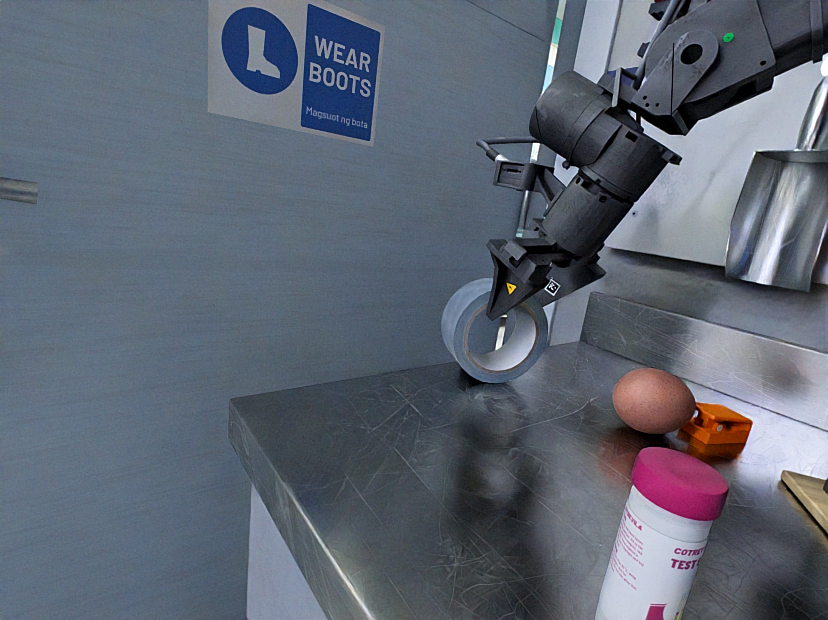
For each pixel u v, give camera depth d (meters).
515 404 0.424
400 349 0.689
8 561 0.447
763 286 0.509
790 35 0.279
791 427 0.456
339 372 0.631
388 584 0.209
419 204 0.634
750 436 0.422
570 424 0.398
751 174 0.450
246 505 0.598
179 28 0.412
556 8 0.690
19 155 0.371
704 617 0.214
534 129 0.393
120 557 0.515
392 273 0.639
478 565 0.227
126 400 0.473
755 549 0.266
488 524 0.258
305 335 0.581
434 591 0.209
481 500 0.278
